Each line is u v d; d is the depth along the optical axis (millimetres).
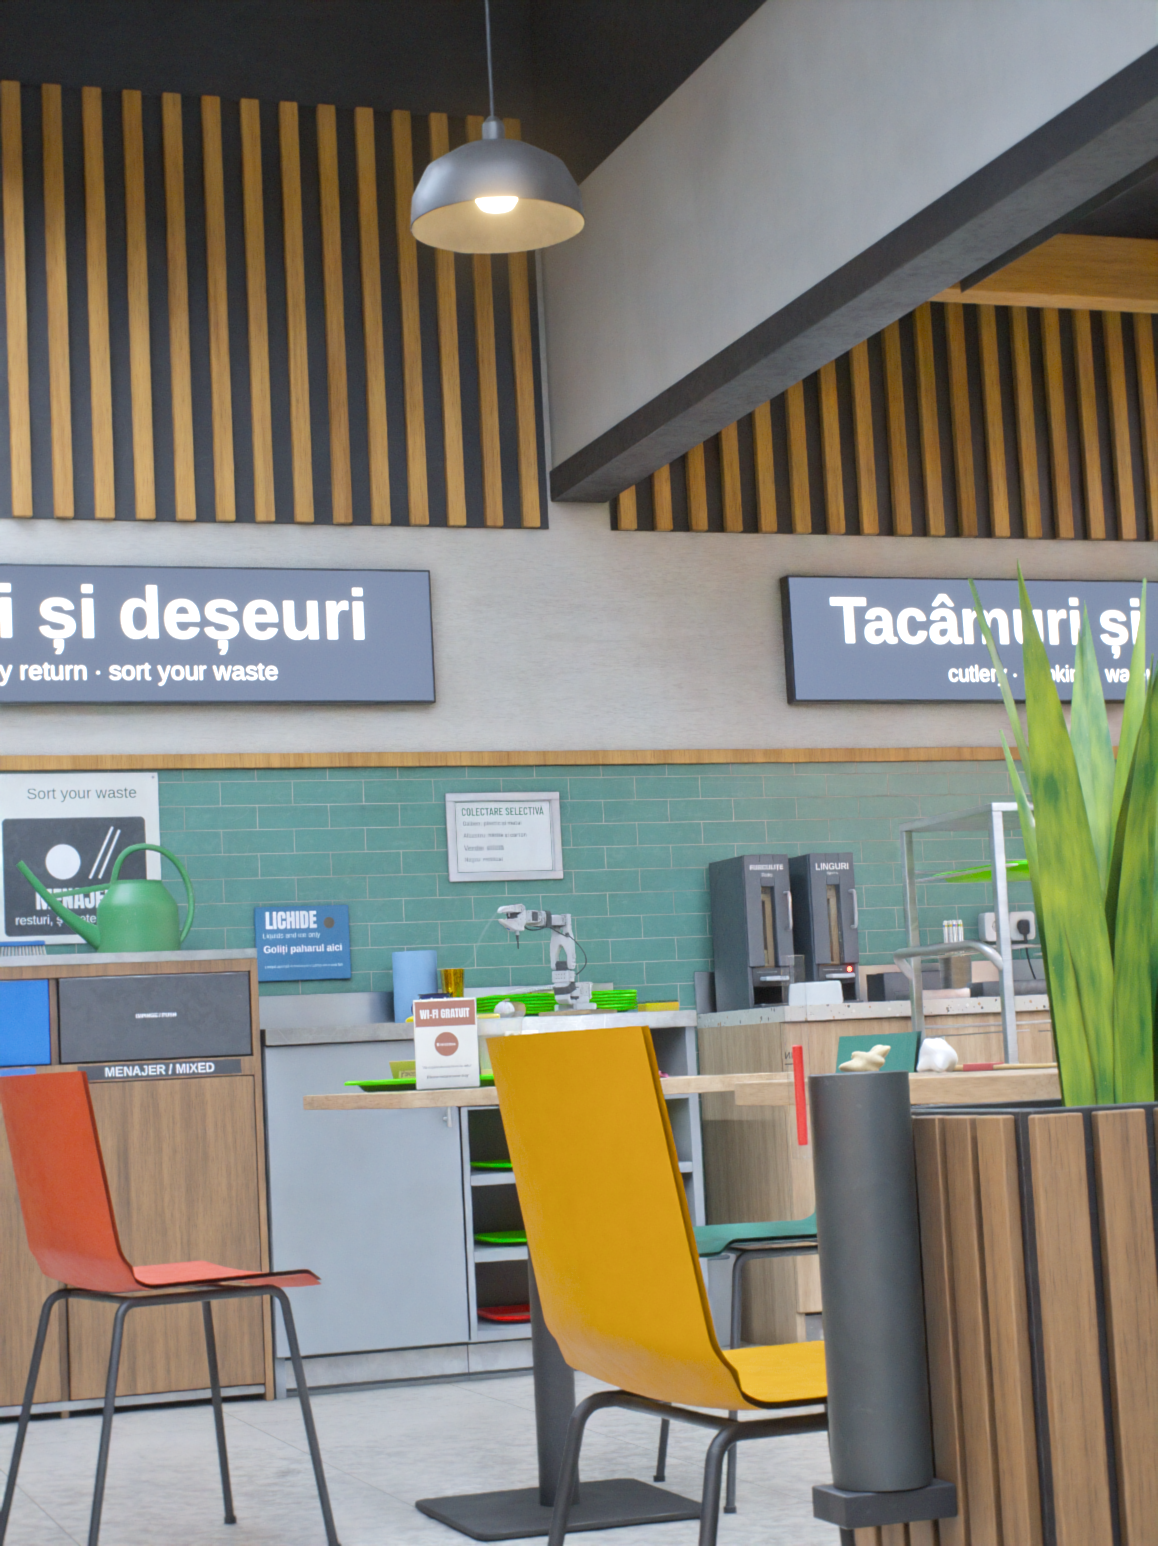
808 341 6077
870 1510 1929
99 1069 6439
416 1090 4635
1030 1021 6594
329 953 7265
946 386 8122
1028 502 8136
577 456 7432
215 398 7326
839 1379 1953
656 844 7632
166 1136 6474
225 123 7459
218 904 7192
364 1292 6588
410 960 7169
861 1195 1953
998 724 8051
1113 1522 1851
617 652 7669
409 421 7505
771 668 7824
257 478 7339
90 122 7301
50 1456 5692
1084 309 8283
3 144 7215
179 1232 6457
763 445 7862
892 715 7937
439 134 7637
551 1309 2680
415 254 7570
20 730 7078
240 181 7454
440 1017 4418
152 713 7201
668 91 6781
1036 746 2050
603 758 7595
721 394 6520
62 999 6435
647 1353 2478
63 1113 4287
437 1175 6684
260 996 7193
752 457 7877
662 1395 2551
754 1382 2644
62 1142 4300
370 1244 6607
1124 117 4711
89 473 7215
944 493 8076
